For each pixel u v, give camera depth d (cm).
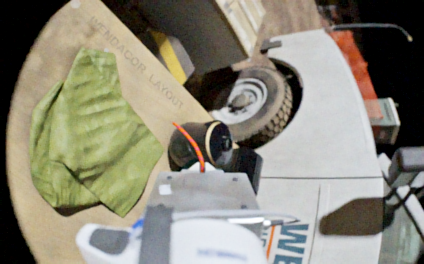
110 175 26.5
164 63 98.7
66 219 19.6
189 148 33.5
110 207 25.7
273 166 106.6
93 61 23.3
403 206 63.6
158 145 36.0
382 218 63.7
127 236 9.7
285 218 88.9
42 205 16.5
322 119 104.4
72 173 19.6
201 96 175.1
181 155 34.5
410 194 56.0
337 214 76.7
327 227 76.3
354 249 64.4
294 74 207.5
